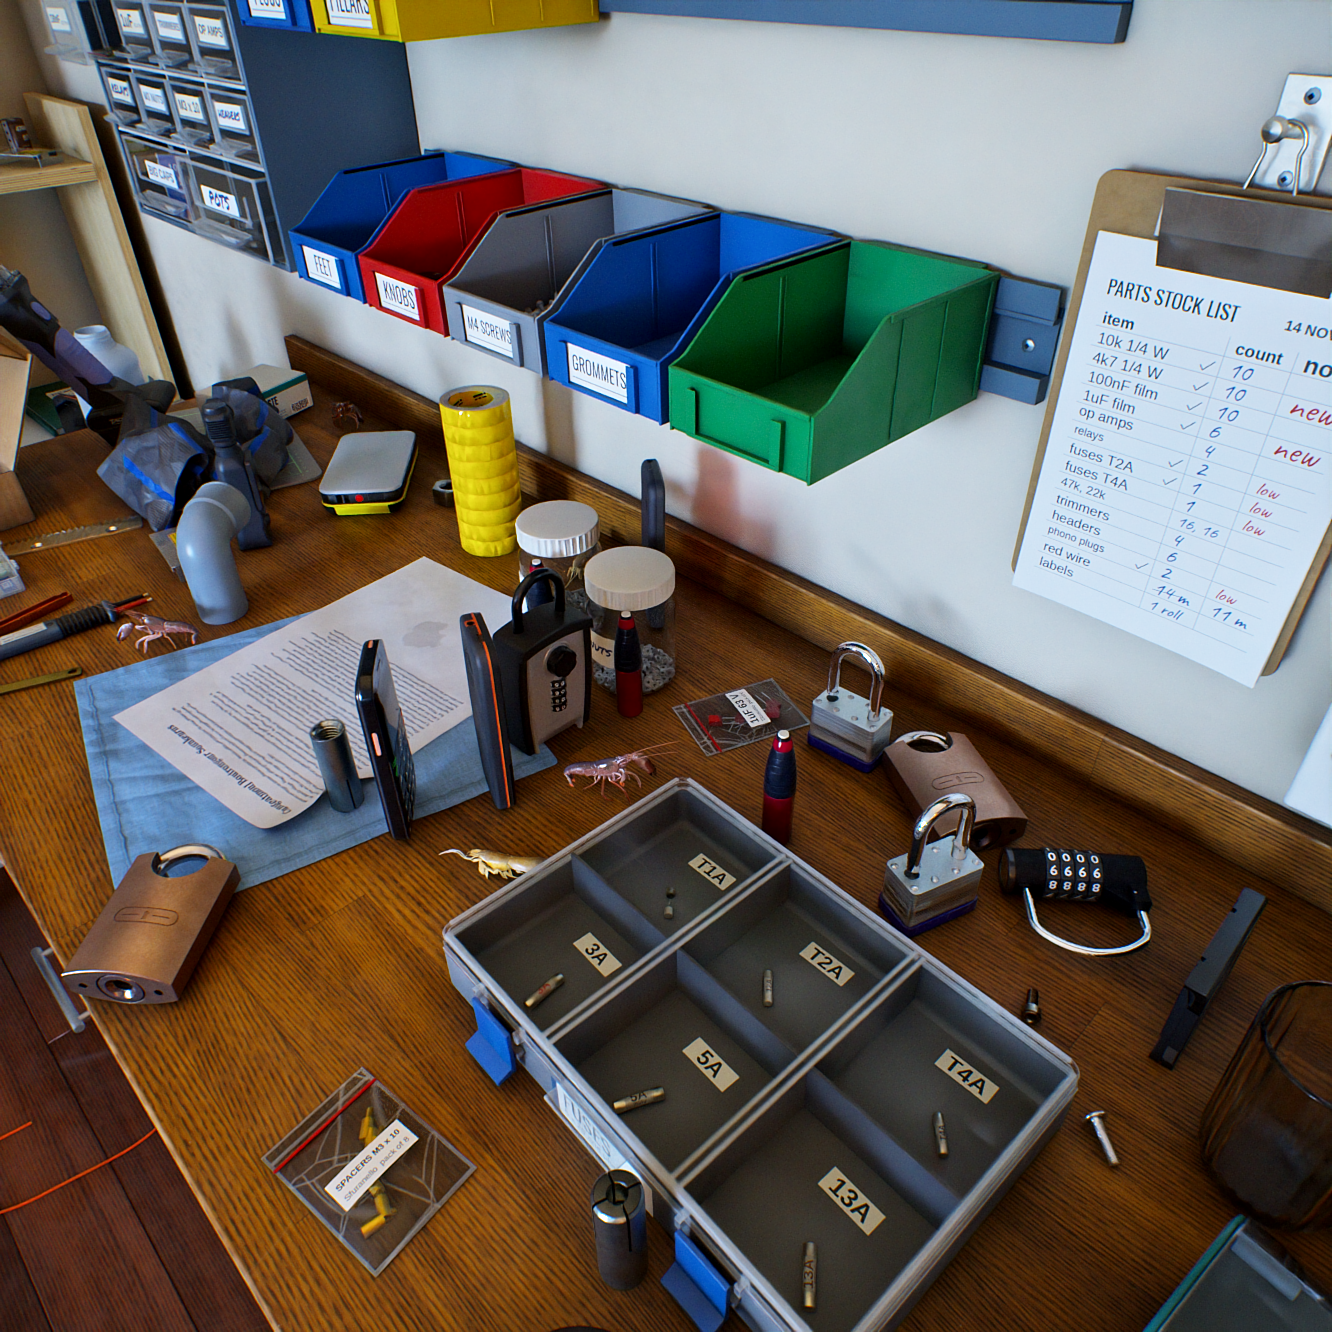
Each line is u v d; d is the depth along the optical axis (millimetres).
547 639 651
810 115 621
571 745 710
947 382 575
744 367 602
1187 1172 464
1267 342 472
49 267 1671
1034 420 600
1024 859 583
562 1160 472
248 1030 530
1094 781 663
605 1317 419
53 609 857
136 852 631
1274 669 539
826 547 771
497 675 584
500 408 849
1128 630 588
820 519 763
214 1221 452
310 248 802
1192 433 514
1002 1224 447
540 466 983
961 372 581
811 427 502
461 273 692
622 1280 421
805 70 610
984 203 565
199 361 1598
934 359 554
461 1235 446
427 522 977
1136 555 565
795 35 605
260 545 936
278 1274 434
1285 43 438
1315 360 461
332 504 972
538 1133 483
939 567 700
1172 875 608
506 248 708
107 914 559
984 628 694
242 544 930
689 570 882
